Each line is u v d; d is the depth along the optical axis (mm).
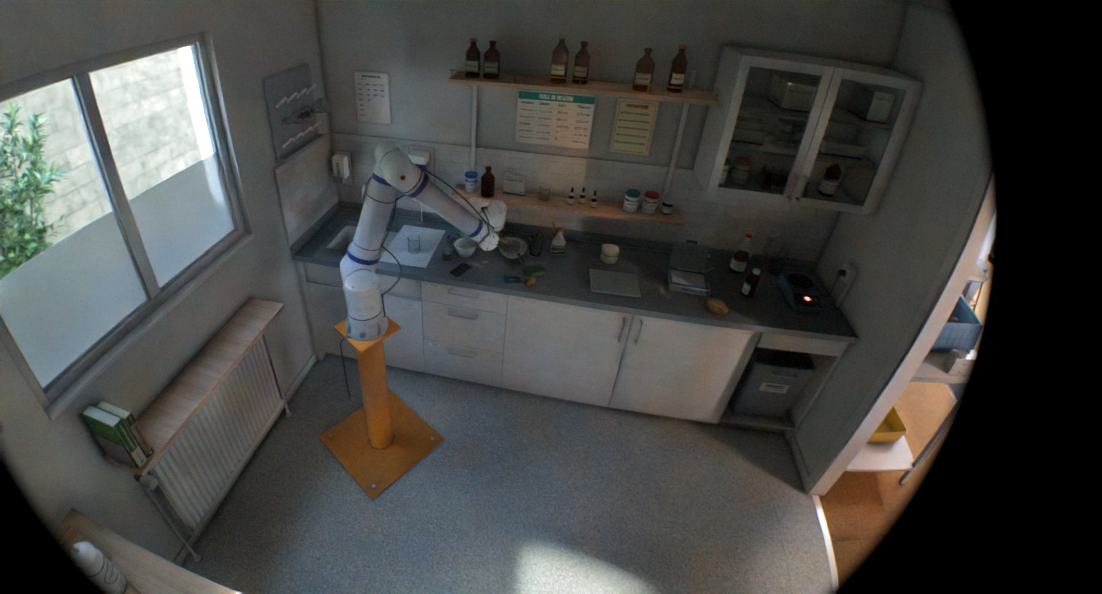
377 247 2132
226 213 2161
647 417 2758
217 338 2066
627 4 2224
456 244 2696
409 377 3016
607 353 2518
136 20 1459
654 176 2593
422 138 2820
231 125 2037
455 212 2027
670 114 2425
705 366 2413
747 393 2513
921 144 1785
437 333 2737
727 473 2400
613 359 2529
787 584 1823
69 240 1379
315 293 2812
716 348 2342
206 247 2052
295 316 2803
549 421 2736
